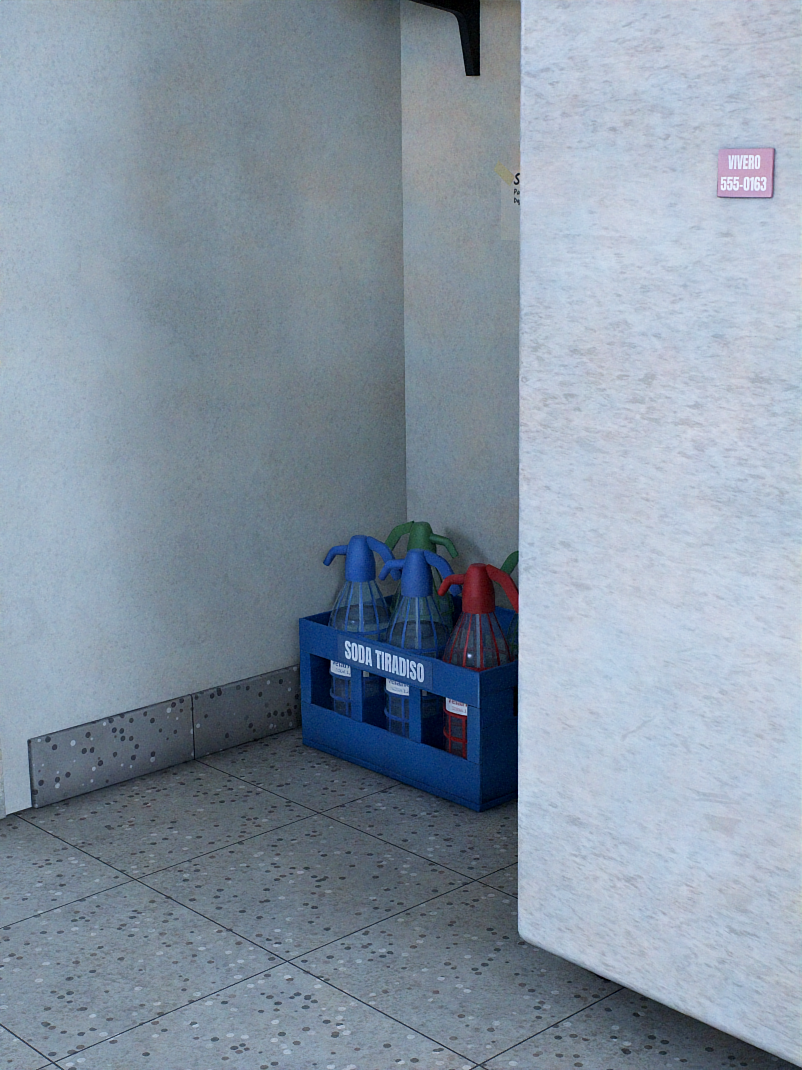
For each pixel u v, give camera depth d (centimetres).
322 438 256.9
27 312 218.6
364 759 243.3
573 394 158.6
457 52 246.6
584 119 152.1
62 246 220.6
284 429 251.4
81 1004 177.8
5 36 210.4
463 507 261.8
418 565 236.0
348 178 252.2
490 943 189.9
